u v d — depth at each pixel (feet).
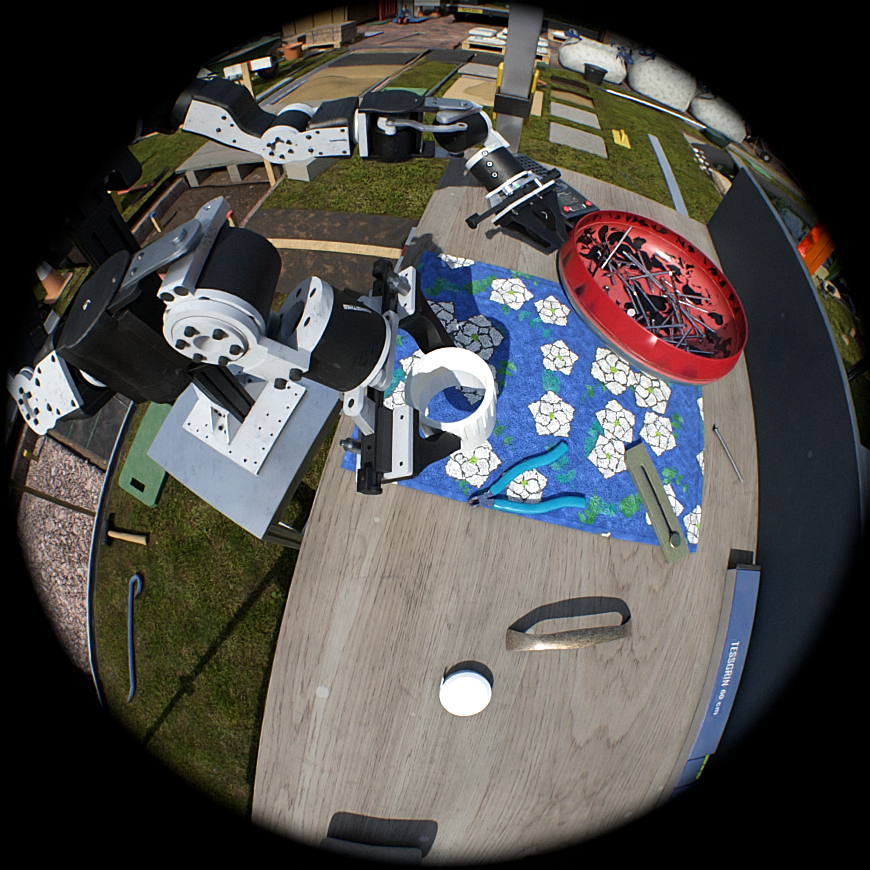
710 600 1.211
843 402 0.866
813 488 0.994
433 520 1.307
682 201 6.569
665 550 1.253
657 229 1.626
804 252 5.460
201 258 0.462
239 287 0.498
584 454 1.400
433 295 1.623
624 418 1.461
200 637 3.356
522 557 1.273
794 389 1.207
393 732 1.029
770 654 0.920
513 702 1.085
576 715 1.061
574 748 1.006
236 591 3.593
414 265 1.698
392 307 0.883
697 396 1.523
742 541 1.299
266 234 5.429
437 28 13.725
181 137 7.544
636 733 1.015
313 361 0.669
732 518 1.337
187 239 0.426
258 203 6.125
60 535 3.802
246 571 3.697
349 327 0.679
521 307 1.623
